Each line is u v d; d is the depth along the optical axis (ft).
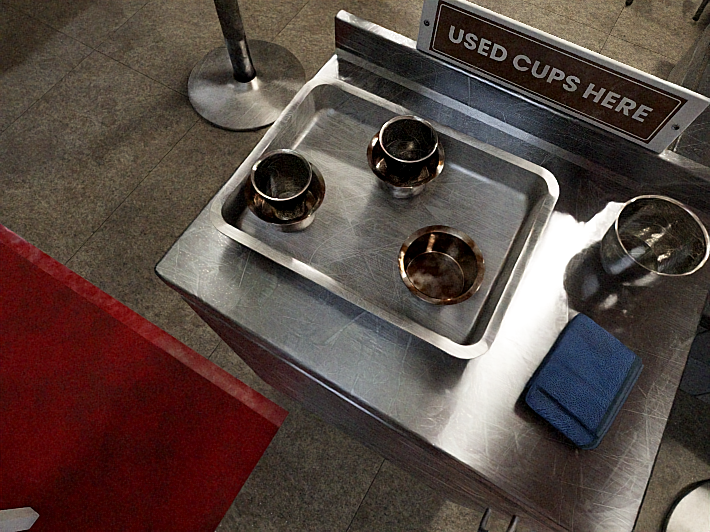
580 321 1.732
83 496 4.191
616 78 1.730
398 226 1.974
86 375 4.620
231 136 5.809
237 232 1.798
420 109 2.229
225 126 5.781
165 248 5.192
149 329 4.809
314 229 1.966
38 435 4.395
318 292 1.858
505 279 1.772
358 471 4.295
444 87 2.190
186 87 6.124
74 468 4.283
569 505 1.559
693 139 3.992
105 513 4.138
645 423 1.664
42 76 6.193
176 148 5.733
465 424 1.661
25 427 4.423
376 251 1.927
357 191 2.042
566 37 6.513
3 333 4.786
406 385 1.715
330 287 1.709
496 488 1.620
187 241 1.946
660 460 4.340
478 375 1.730
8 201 5.426
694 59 5.327
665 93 1.678
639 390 1.710
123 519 4.120
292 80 6.058
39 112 5.951
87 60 6.309
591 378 1.638
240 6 6.736
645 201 1.797
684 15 6.701
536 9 6.734
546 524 1.762
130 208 5.394
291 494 4.217
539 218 1.827
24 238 5.235
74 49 6.390
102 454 4.331
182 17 6.643
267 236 1.953
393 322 1.657
